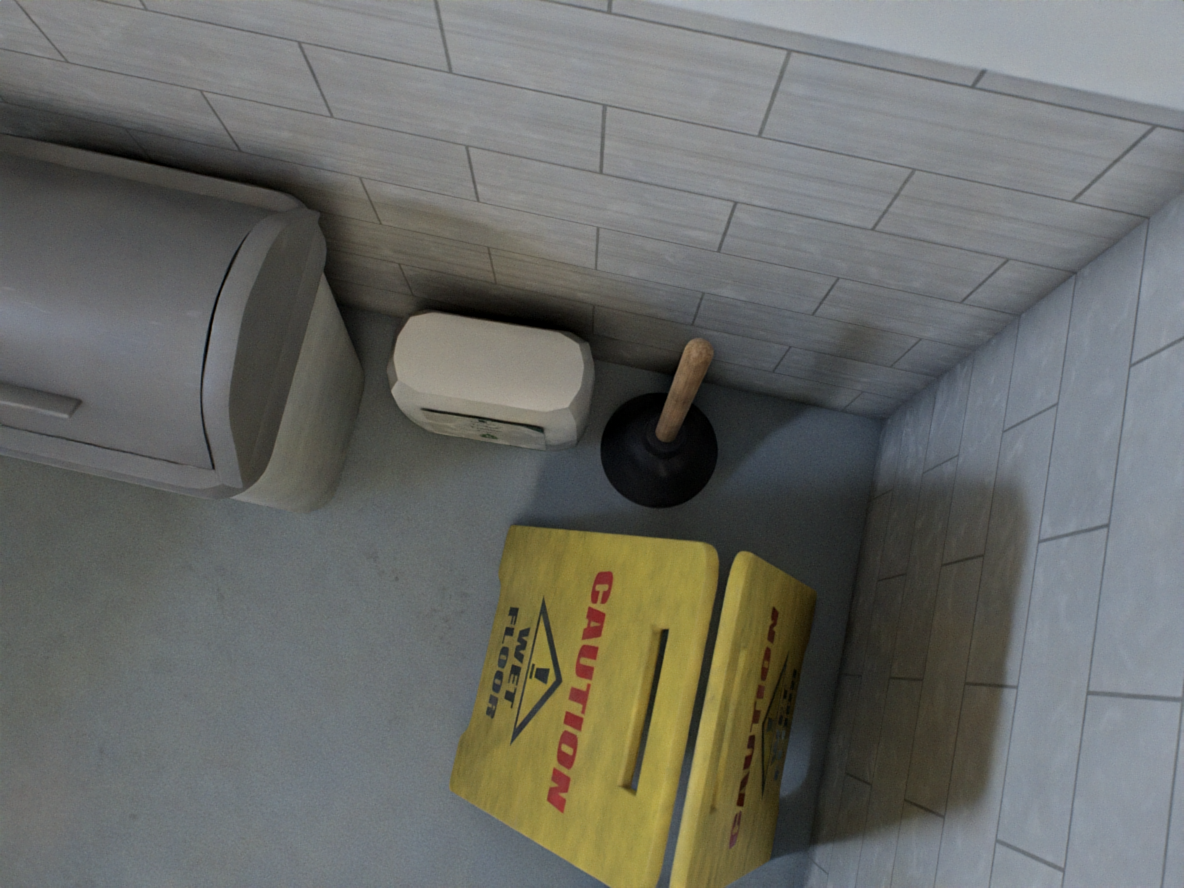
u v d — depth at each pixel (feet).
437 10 2.043
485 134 2.507
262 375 2.727
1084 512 2.231
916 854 2.774
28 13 2.408
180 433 2.667
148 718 3.922
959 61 1.291
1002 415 2.843
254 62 2.405
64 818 3.856
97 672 3.949
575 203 2.781
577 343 3.552
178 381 2.570
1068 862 1.983
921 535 3.330
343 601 4.009
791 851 3.871
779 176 2.399
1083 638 2.115
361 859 3.845
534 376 3.500
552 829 2.545
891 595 3.516
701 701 3.962
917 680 3.067
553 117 2.357
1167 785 1.720
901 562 3.484
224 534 4.048
